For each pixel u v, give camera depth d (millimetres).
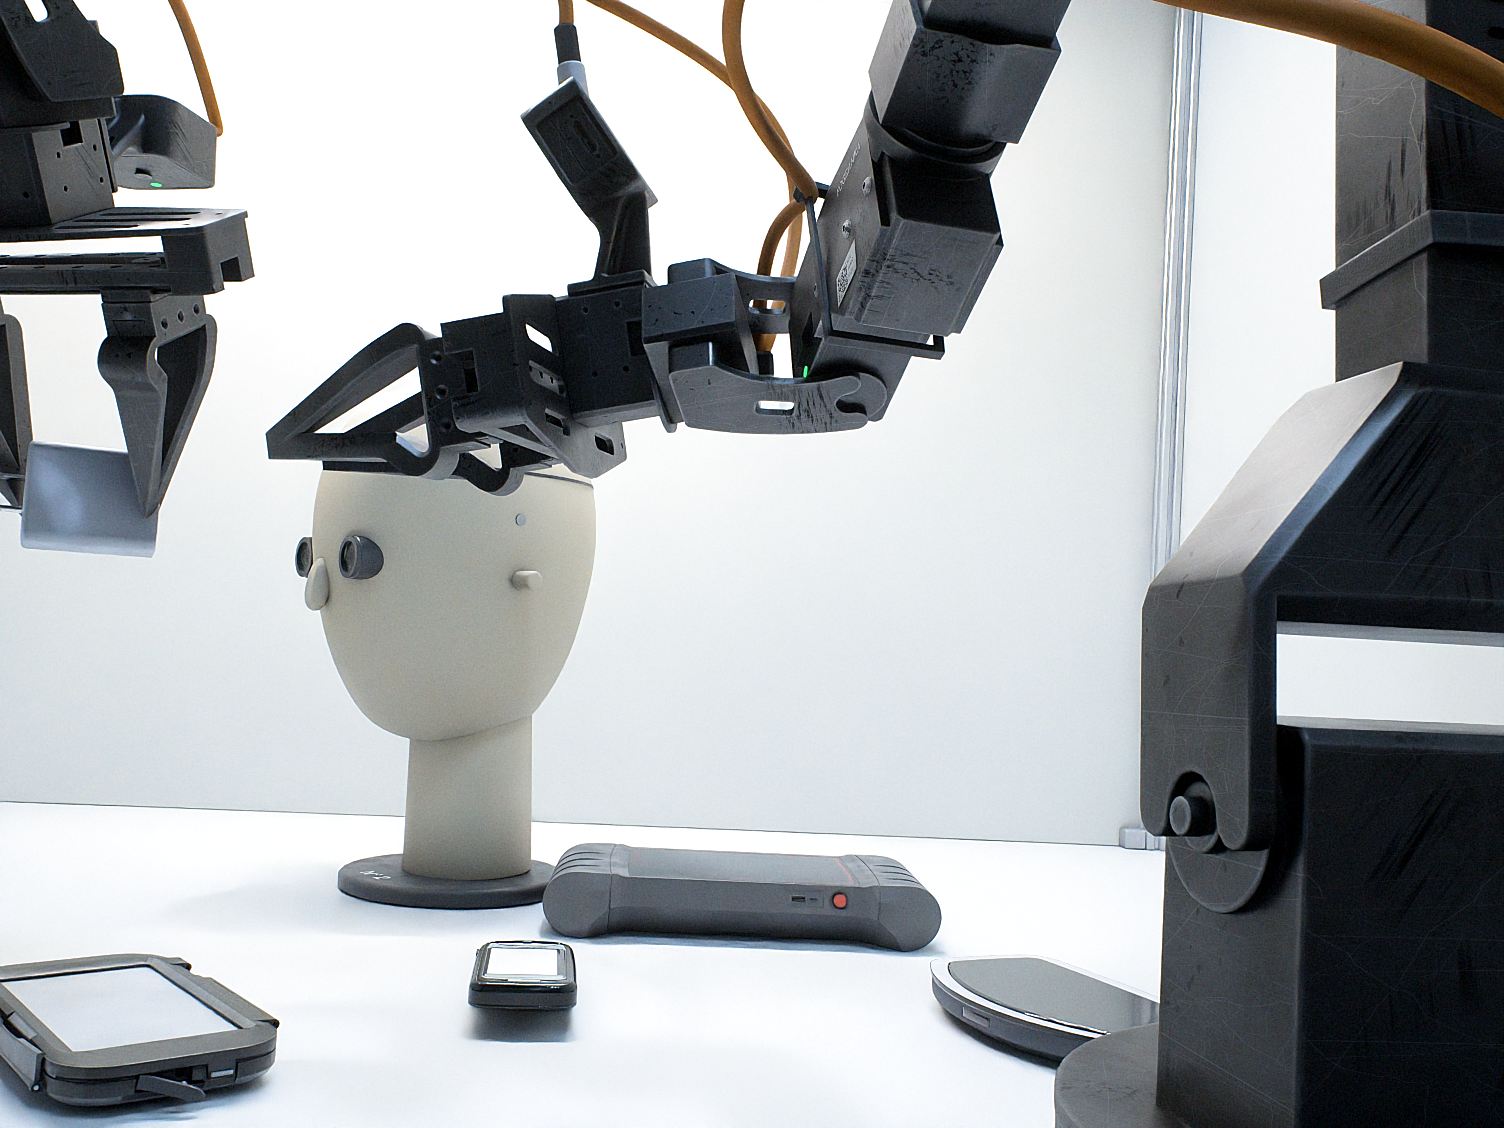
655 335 505
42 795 1255
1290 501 196
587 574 976
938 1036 672
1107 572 1349
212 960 743
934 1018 703
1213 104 1319
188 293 520
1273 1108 188
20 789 1254
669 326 506
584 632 1303
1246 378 1213
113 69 523
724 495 1319
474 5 1316
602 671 1303
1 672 1256
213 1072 534
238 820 1213
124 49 1286
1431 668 916
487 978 644
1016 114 438
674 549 1313
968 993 681
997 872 1151
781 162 483
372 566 882
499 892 907
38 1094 535
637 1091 571
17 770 1254
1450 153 208
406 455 503
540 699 968
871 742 1323
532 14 1321
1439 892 190
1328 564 192
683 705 1308
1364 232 219
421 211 1304
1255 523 200
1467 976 190
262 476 1283
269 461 1284
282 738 1275
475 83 1313
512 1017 666
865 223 448
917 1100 578
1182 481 1339
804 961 808
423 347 503
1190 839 202
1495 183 209
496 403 472
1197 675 199
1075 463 1350
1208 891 201
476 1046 619
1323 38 199
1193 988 207
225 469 1280
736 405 514
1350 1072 186
